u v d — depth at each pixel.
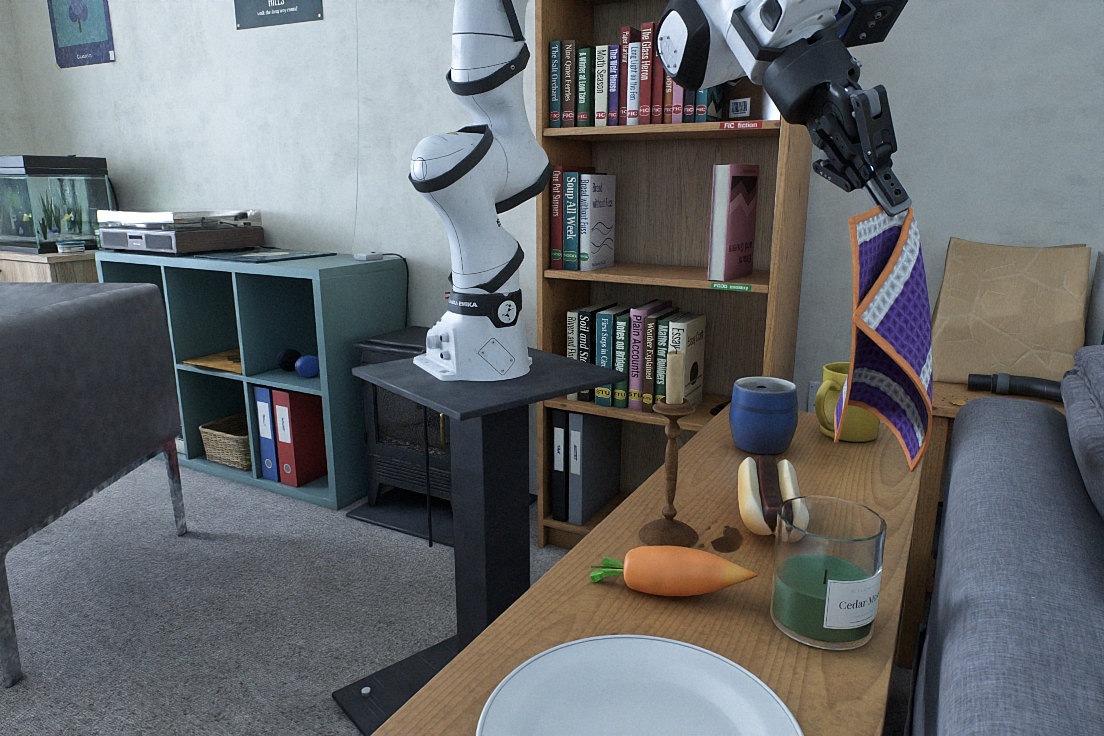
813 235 1.793
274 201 2.659
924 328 0.639
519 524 1.296
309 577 1.869
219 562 1.942
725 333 1.925
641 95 1.649
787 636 0.572
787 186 1.537
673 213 1.924
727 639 0.568
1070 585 0.529
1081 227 1.533
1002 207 1.593
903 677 1.495
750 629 0.581
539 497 1.989
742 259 1.699
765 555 0.696
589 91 1.724
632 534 0.737
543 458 1.959
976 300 1.487
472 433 1.224
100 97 3.015
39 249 2.751
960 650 0.484
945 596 0.582
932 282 1.690
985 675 0.443
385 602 1.759
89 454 1.661
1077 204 1.528
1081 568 0.552
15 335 1.444
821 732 0.472
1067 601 0.510
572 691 0.498
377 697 1.416
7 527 1.431
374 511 2.218
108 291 1.766
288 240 2.667
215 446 2.513
